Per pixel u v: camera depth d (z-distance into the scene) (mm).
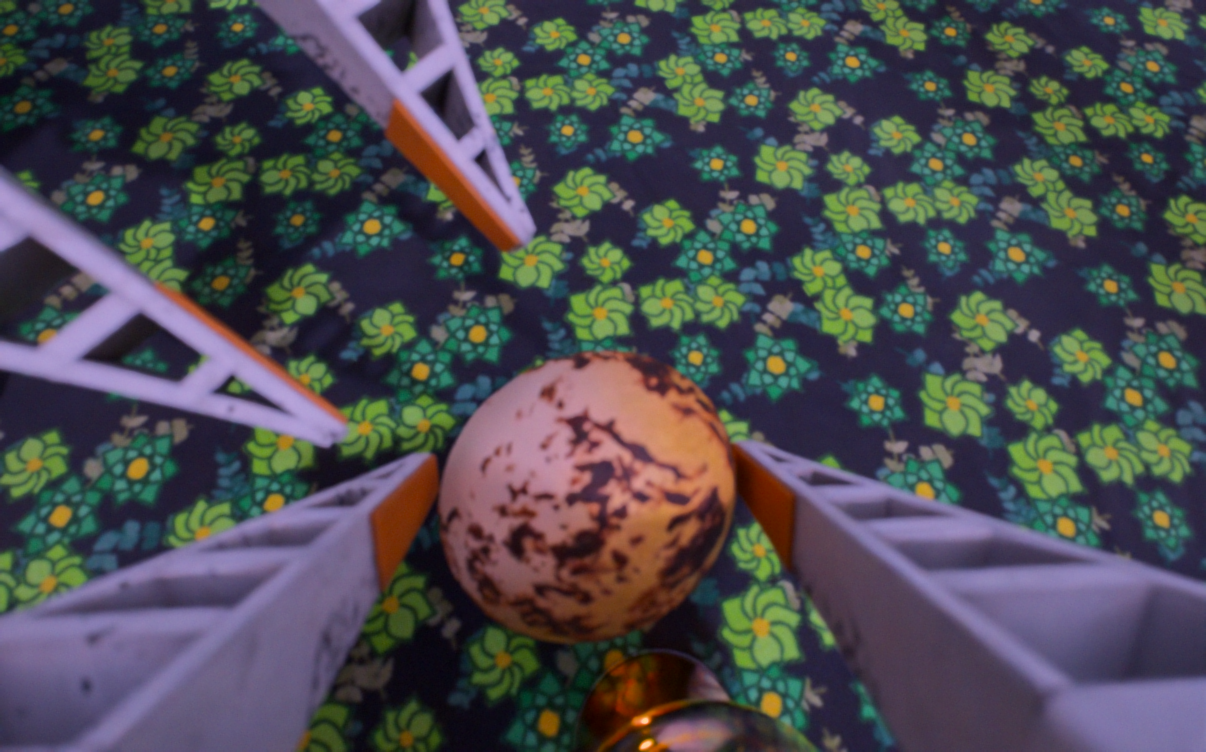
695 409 89
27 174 237
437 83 87
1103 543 195
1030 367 220
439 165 89
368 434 200
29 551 181
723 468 89
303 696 57
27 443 194
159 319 65
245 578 60
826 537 69
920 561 64
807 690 174
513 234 94
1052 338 226
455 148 86
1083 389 218
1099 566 53
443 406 205
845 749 169
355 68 82
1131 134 271
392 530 82
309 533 73
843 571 65
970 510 198
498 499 89
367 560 74
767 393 212
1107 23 302
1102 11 305
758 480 93
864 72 280
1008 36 294
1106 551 194
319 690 60
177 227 229
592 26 285
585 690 172
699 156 255
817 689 174
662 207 243
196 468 193
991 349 223
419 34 91
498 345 215
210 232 229
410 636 176
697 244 236
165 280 220
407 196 240
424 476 99
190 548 64
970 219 247
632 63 276
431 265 227
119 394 202
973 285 234
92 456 193
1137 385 219
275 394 74
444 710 168
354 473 194
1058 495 201
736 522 193
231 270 223
